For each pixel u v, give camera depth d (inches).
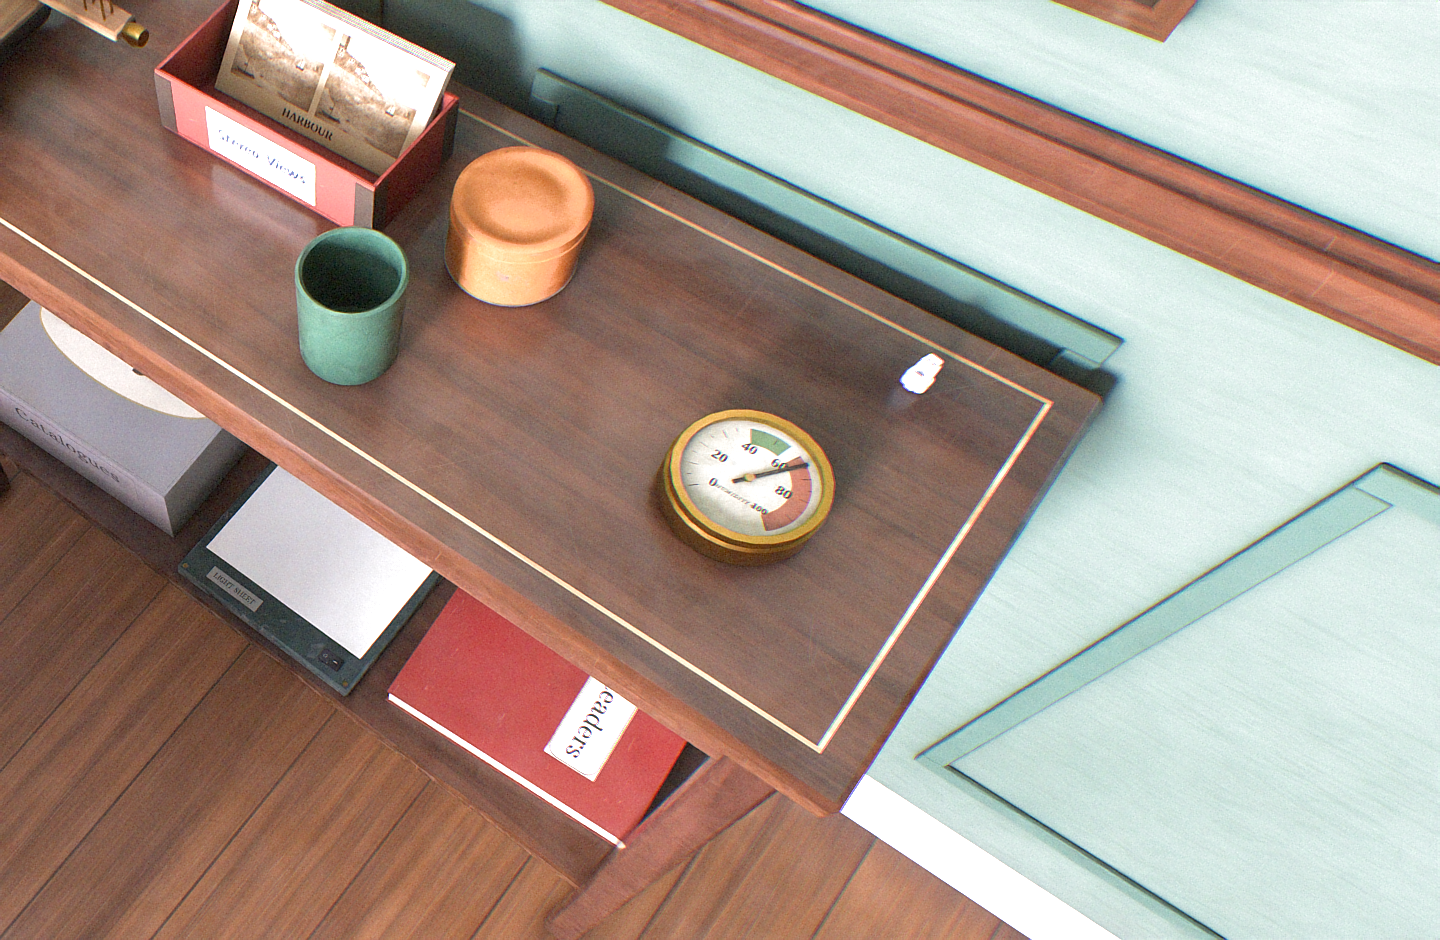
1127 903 47.48
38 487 69.54
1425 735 32.64
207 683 63.05
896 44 28.48
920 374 30.82
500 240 31.98
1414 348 25.45
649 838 38.35
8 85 40.26
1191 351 29.21
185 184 37.39
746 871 55.71
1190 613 34.65
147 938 57.86
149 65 39.82
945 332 31.81
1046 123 27.21
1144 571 35.04
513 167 33.05
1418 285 24.54
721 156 34.18
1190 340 29.03
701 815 34.30
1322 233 25.03
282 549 55.53
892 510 29.87
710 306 33.08
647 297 33.46
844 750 27.54
